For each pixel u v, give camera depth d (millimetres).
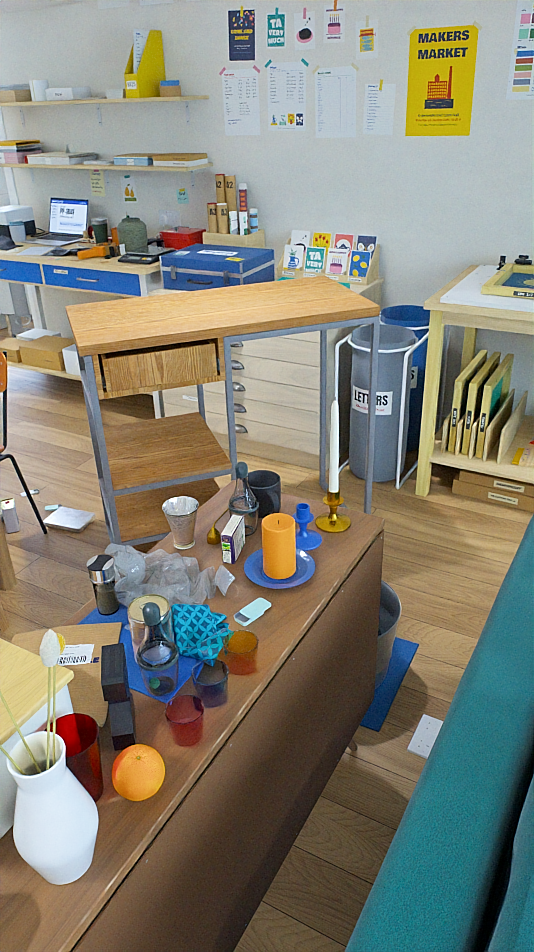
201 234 3866
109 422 4067
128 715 1087
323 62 3269
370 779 1938
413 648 2369
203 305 2552
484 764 1102
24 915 882
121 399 4361
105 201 4230
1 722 946
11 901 898
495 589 2635
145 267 3500
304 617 1359
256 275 3382
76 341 2248
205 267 3335
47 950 845
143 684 1216
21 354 4353
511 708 1197
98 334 2296
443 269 3421
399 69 3124
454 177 3212
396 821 1825
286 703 1333
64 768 852
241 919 1375
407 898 925
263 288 2733
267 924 1610
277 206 3701
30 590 2723
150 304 2589
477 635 2422
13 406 4322
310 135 3450
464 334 3421
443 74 3047
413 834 1004
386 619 2301
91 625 1348
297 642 1324
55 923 872
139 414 4152
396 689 2213
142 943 1022
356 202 3485
